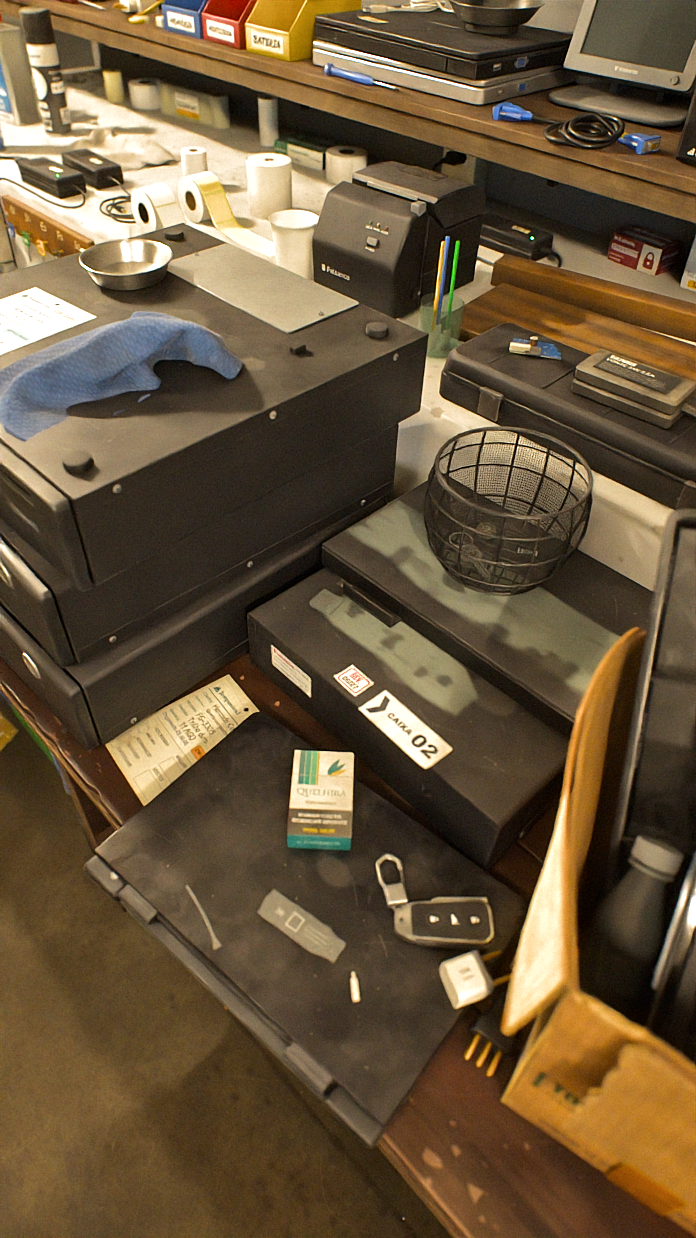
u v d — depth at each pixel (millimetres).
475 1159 542
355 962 611
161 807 702
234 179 1433
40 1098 1271
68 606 661
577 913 612
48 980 1400
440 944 614
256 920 632
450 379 876
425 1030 578
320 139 1524
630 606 762
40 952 1434
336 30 1169
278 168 1239
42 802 1651
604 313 1060
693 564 568
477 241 1081
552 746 681
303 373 719
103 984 1398
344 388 732
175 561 720
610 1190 532
